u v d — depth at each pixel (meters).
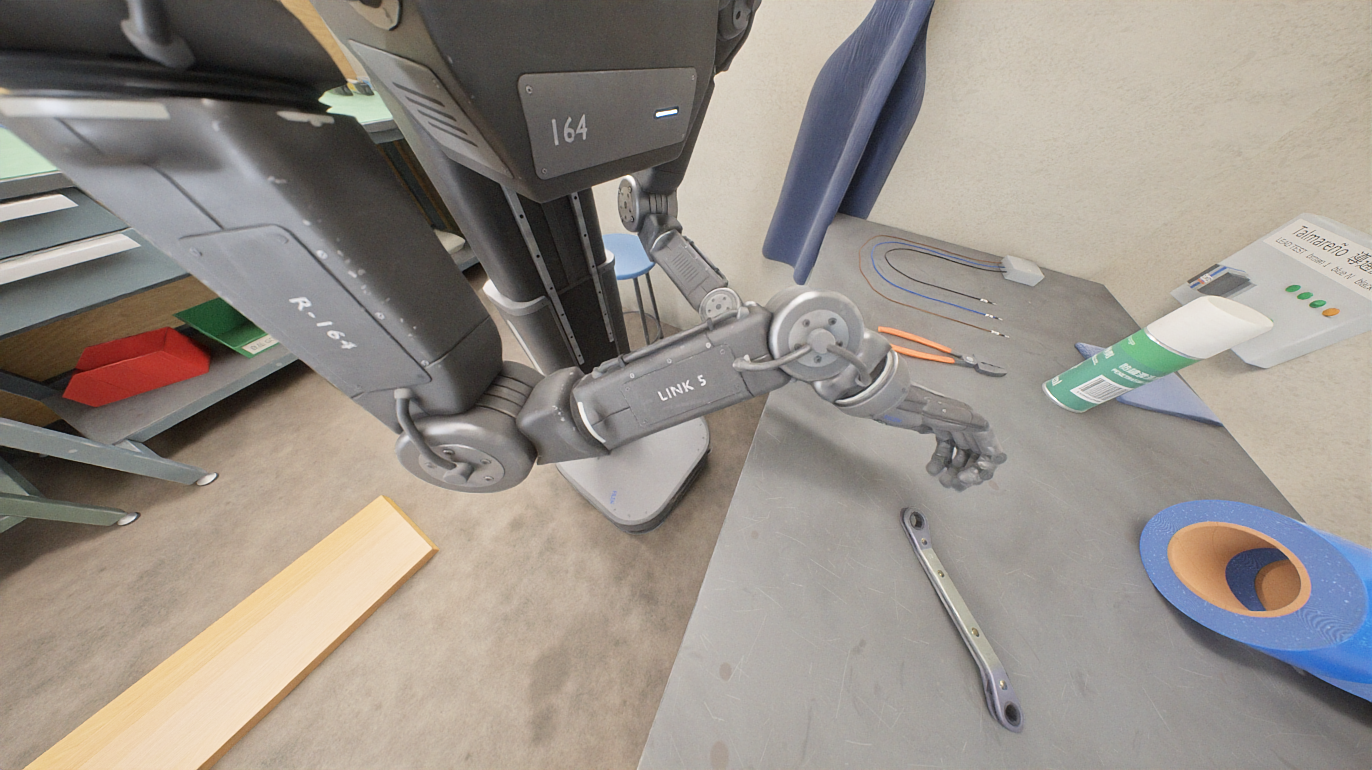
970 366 0.520
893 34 0.604
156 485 0.978
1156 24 0.532
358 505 0.999
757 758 0.223
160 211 0.122
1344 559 0.236
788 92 0.795
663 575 0.960
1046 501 0.377
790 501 0.345
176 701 0.687
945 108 0.704
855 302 0.613
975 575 0.315
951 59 0.650
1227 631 0.273
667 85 0.268
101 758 0.631
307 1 1.161
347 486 1.031
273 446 1.089
